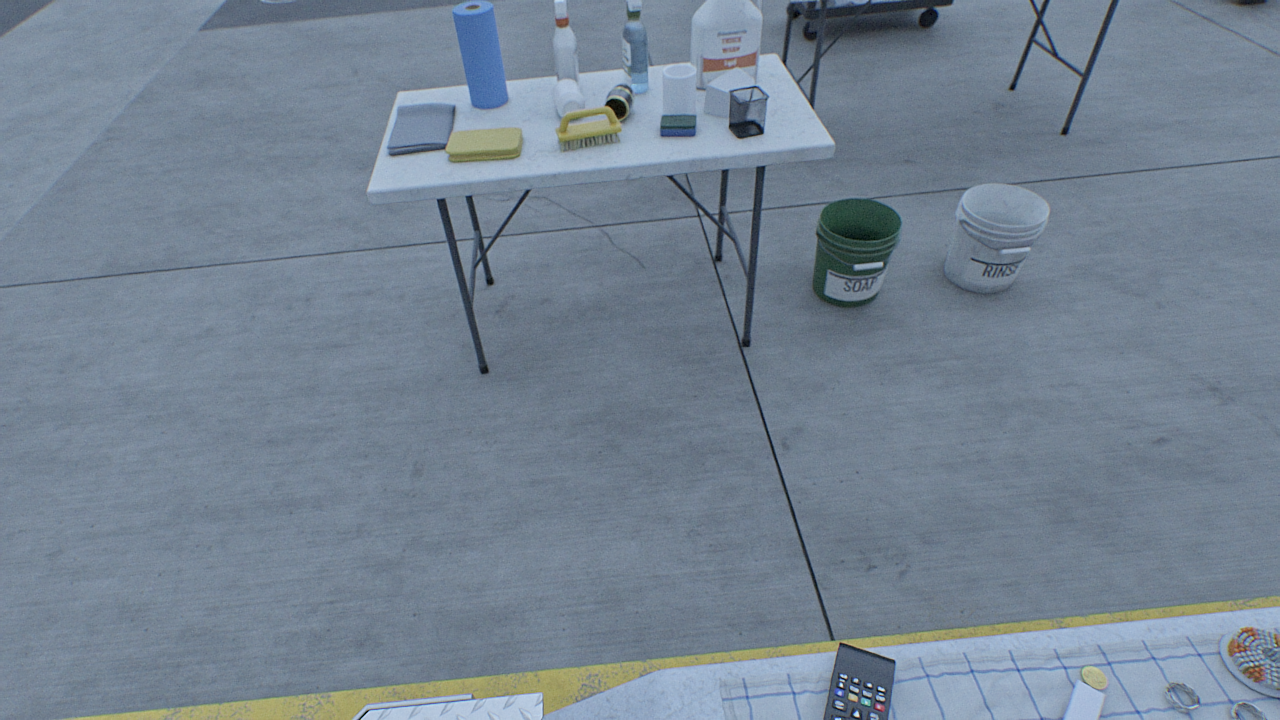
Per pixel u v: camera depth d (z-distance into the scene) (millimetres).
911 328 2322
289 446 2153
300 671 1651
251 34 4872
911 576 1708
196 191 3337
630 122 1920
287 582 1821
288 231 3026
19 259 3024
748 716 583
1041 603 1638
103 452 2191
